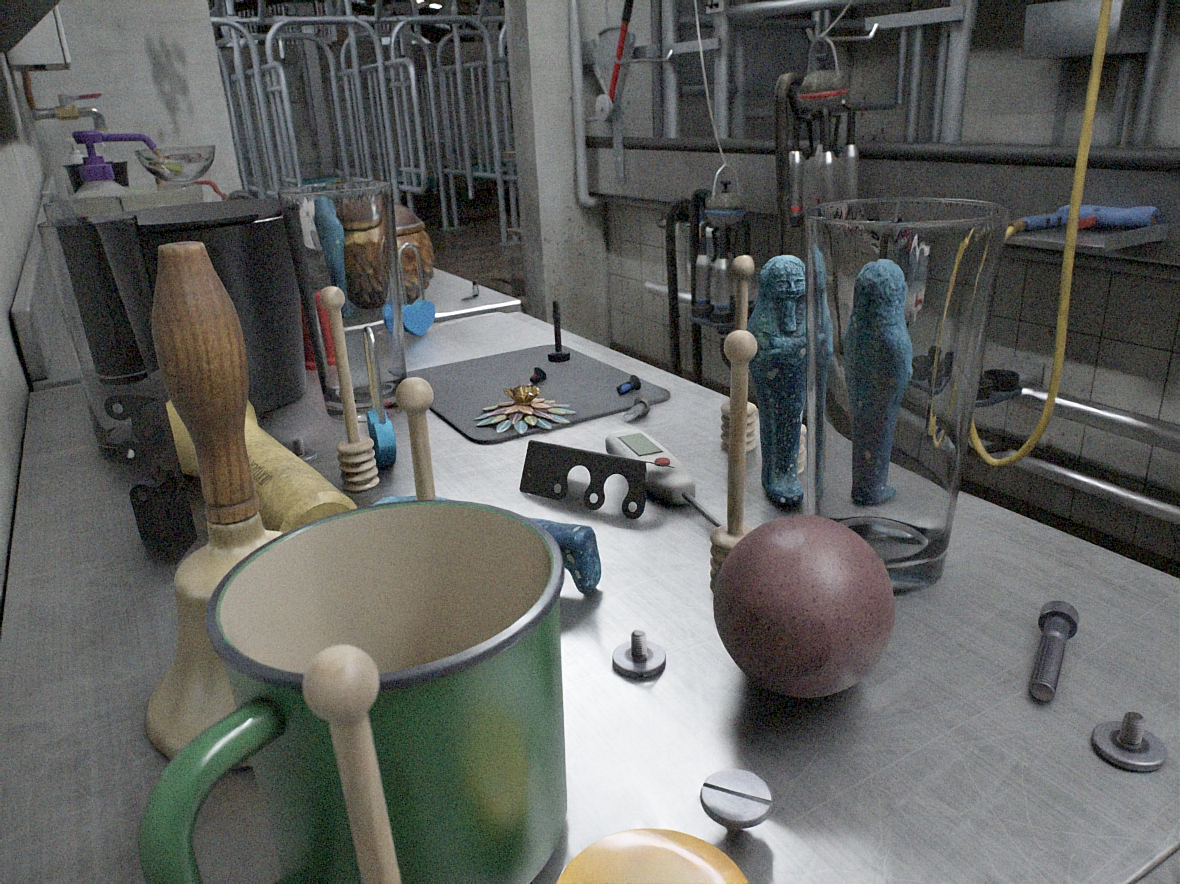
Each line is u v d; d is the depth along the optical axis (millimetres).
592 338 3728
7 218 910
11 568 408
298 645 252
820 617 259
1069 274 1600
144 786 270
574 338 762
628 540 404
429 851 202
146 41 2619
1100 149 1708
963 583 355
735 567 282
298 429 569
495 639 192
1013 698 288
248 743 182
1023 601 341
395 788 193
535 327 794
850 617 261
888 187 2175
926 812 245
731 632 276
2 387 565
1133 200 1674
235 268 554
